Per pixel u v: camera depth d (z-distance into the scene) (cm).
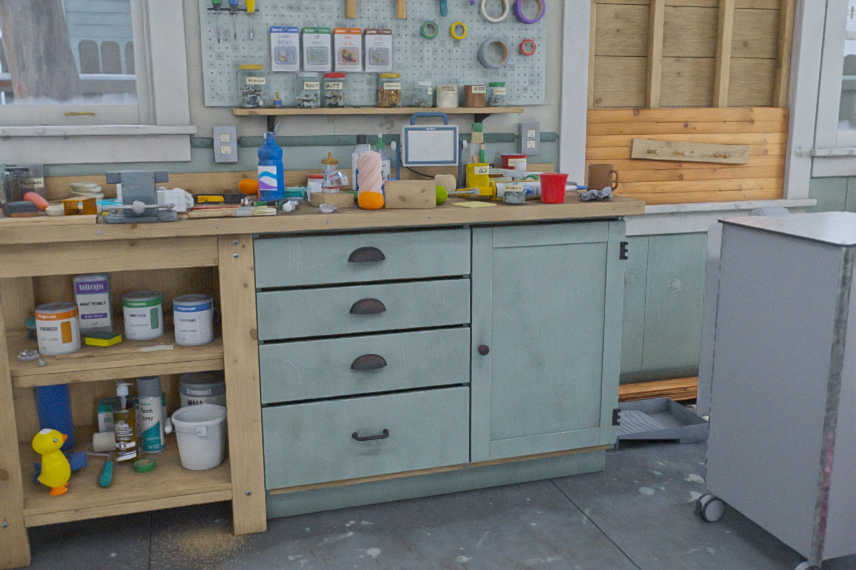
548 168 299.0
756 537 228.7
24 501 215.6
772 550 222.0
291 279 220.9
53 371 213.7
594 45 299.2
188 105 259.5
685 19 312.2
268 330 221.9
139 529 234.6
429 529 233.8
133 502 220.7
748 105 327.6
